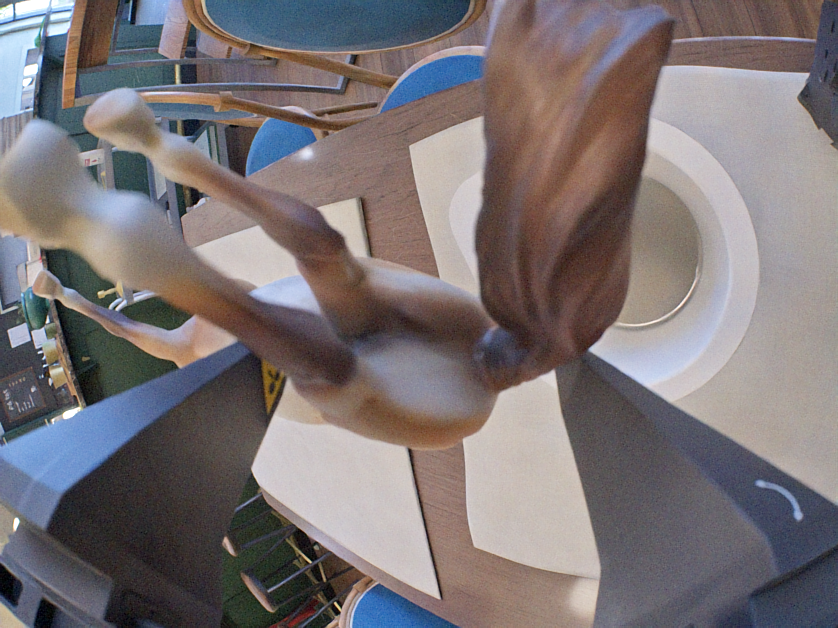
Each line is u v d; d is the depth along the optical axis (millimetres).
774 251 161
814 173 129
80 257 1678
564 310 63
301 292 120
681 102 171
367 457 475
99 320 130
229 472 74
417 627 647
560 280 56
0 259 4540
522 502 341
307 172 399
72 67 548
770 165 148
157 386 61
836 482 143
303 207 69
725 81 148
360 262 92
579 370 87
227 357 76
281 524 2798
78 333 1690
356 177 355
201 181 62
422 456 414
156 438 51
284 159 420
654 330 207
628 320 221
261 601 2005
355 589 773
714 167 128
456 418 86
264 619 2595
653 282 205
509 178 50
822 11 57
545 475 316
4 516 1845
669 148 139
